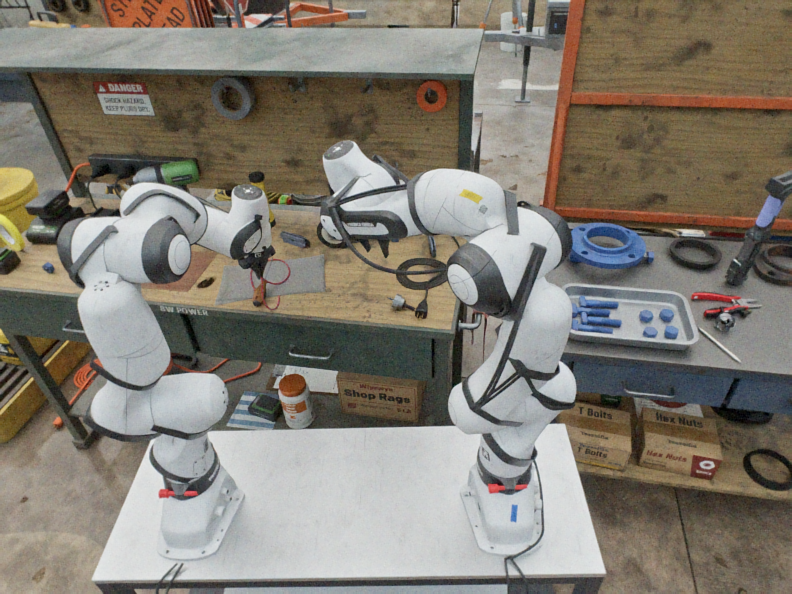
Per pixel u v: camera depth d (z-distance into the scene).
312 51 1.531
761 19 1.872
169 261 0.909
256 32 1.667
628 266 1.635
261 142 1.898
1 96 4.708
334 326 1.556
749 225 2.318
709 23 1.908
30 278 1.765
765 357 1.397
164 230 0.910
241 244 1.297
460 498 1.280
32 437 2.379
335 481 1.329
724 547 1.890
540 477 1.314
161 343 0.989
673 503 2.023
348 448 1.401
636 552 1.890
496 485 1.152
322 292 1.646
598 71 2.071
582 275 1.691
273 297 1.638
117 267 0.906
